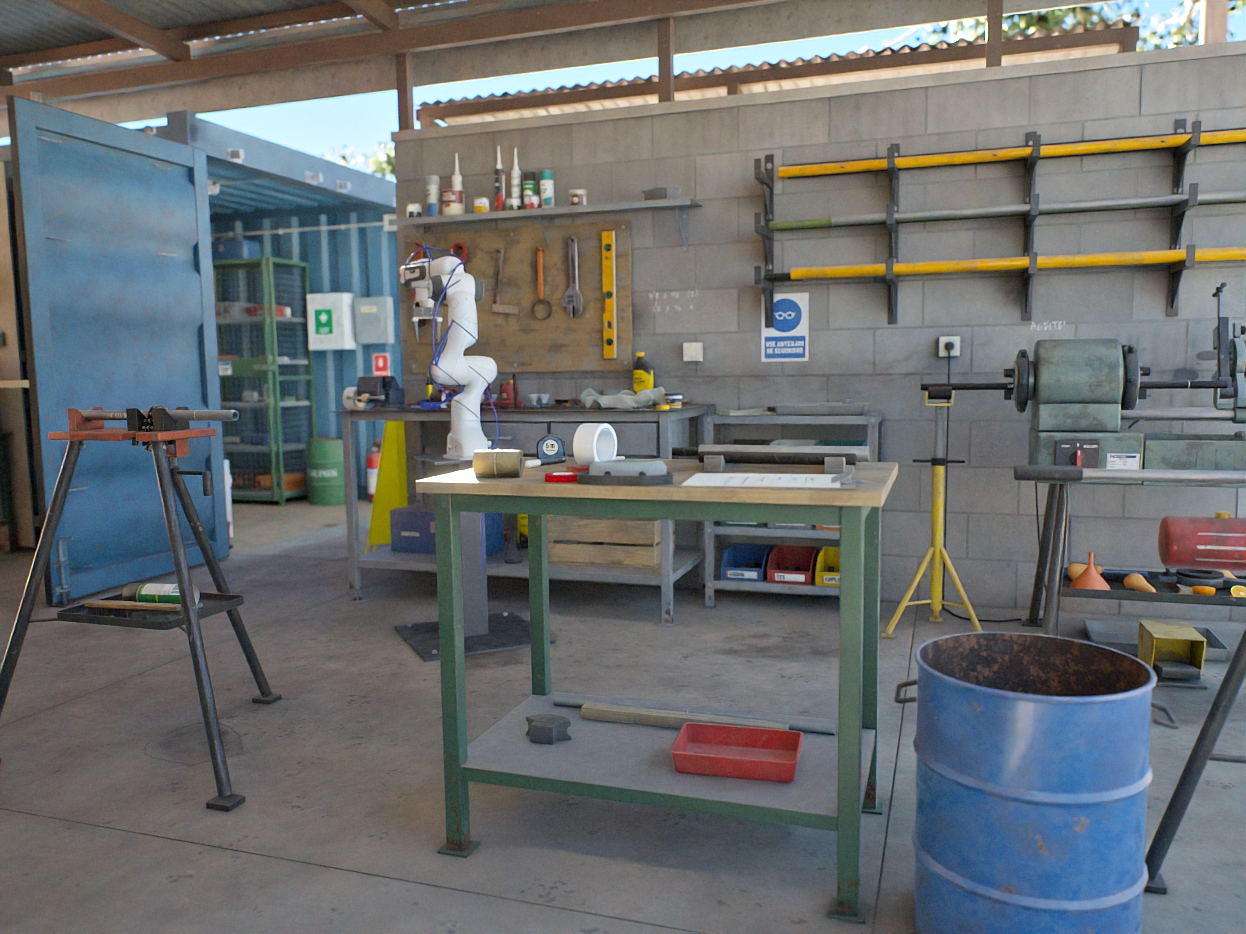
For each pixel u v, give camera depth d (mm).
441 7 4833
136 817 2316
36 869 2078
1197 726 2786
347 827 2248
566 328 4667
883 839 2152
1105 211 3865
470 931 1823
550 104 4793
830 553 4340
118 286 4764
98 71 5604
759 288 4368
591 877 2010
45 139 4401
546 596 2530
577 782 2010
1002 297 4046
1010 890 1591
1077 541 4051
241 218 8132
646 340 4565
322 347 7827
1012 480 4108
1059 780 1548
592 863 2067
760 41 4391
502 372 4821
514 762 2109
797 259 4302
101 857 2126
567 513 1951
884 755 2614
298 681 3319
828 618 4037
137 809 2358
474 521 3765
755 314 4386
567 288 4644
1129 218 3867
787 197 4287
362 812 2323
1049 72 3894
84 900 1952
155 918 1883
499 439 4078
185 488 2753
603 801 2362
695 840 2160
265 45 5227
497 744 2212
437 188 4646
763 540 4482
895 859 2064
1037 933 1581
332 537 6214
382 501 5412
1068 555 4072
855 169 4076
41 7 4922
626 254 4532
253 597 4579
